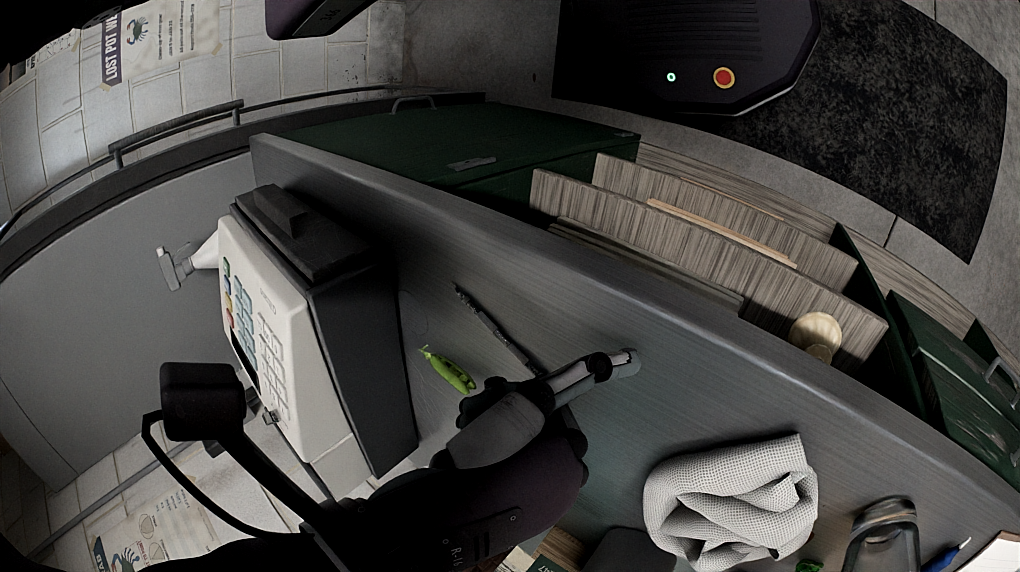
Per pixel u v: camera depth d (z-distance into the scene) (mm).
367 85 1371
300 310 309
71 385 347
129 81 542
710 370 206
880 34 393
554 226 544
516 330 304
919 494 109
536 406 163
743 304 430
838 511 164
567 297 255
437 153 499
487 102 1168
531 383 172
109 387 454
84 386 384
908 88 407
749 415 197
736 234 586
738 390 197
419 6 1241
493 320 317
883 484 134
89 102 433
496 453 143
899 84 424
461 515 124
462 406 202
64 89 309
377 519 110
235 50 827
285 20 200
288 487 91
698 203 629
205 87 809
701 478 200
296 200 450
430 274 348
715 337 197
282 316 306
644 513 261
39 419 239
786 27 445
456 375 369
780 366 177
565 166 634
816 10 380
